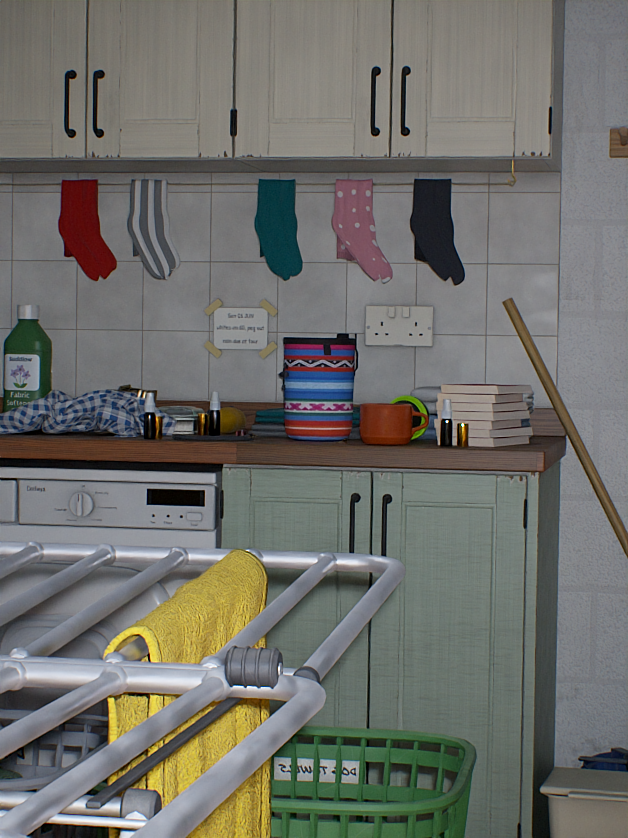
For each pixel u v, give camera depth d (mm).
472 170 4152
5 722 3793
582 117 4153
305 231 4262
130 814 1000
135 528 3778
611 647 4179
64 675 1286
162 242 4057
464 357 4206
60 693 3771
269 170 4227
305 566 1695
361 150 3920
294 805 1997
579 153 4157
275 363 4284
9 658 1309
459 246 4200
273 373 4286
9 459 4062
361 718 3678
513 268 4180
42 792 928
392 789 2373
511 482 3610
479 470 3598
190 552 1714
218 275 4302
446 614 3647
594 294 4164
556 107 3968
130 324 4344
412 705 3665
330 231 4252
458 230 4199
